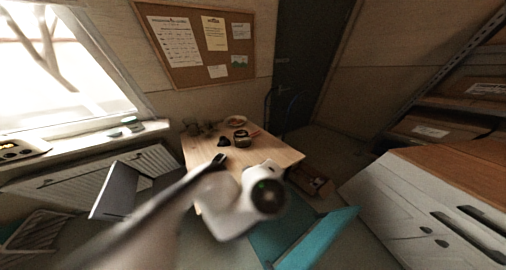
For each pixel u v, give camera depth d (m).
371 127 1.540
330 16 1.093
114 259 0.077
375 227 0.802
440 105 0.841
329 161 1.403
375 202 0.770
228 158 0.726
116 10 0.547
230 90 1.058
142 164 0.946
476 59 0.858
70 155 0.788
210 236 0.862
